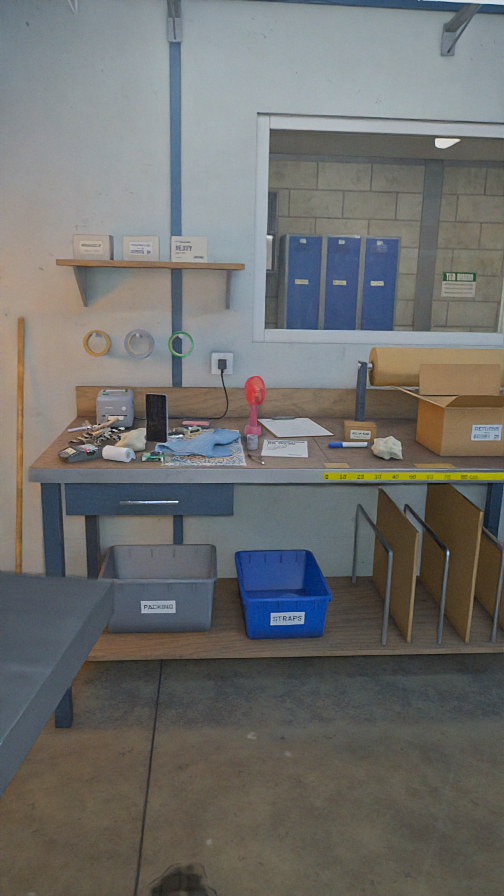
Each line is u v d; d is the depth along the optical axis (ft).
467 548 7.514
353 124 8.014
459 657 8.452
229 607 8.278
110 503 6.319
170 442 6.891
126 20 7.510
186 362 8.513
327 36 7.698
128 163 7.881
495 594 8.097
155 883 5.199
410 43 7.779
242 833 5.688
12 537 8.926
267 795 6.114
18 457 8.134
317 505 9.127
